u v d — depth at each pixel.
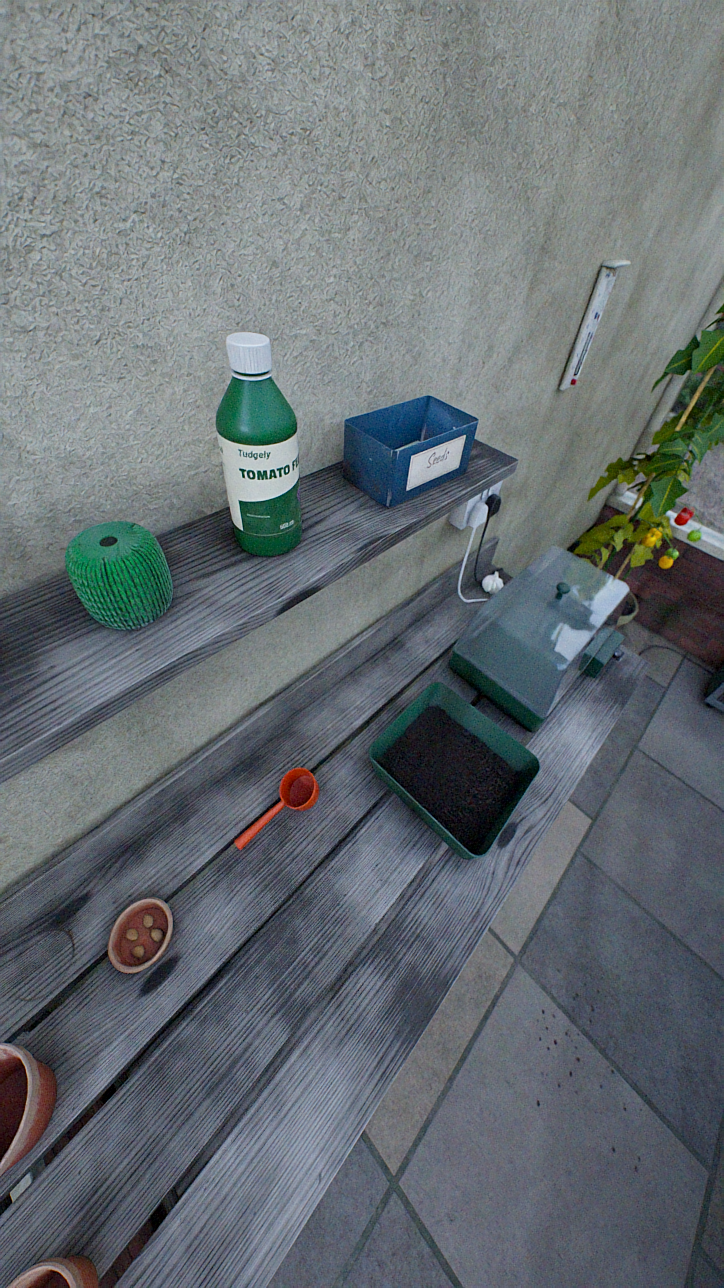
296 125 0.384
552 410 1.138
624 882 1.547
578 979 1.348
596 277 0.930
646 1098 1.185
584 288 0.918
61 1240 0.470
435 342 0.667
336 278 0.490
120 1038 0.578
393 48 0.408
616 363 1.303
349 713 0.943
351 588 0.873
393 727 0.864
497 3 0.458
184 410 0.445
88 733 0.577
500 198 0.608
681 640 2.341
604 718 0.993
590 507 2.106
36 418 0.360
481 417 0.890
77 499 0.416
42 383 0.351
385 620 1.014
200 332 0.417
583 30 0.558
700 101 0.859
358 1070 0.578
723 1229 1.045
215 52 0.322
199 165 0.350
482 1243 1.001
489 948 1.381
